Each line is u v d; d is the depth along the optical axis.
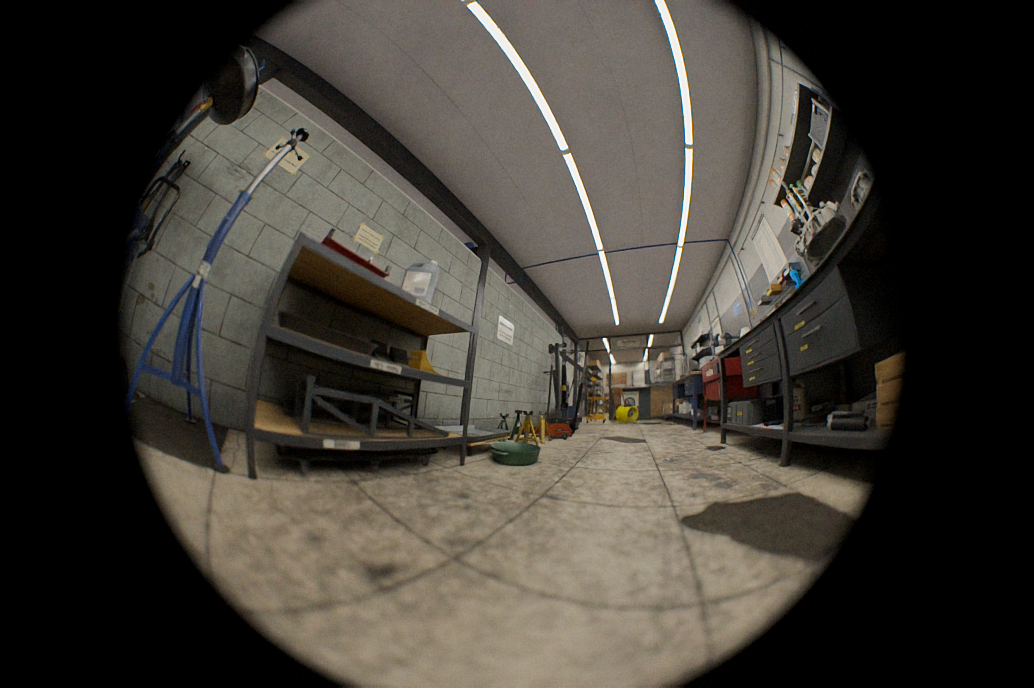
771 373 0.741
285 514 0.254
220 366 0.449
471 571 0.325
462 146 1.587
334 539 0.279
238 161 0.345
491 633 0.134
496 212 2.427
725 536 0.258
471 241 2.975
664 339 6.302
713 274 2.764
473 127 1.398
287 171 0.695
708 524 0.364
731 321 2.287
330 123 1.039
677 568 0.231
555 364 3.611
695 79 0.527
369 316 1.342
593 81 0.886
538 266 3.452
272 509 0.234
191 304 0.207
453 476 1.023
